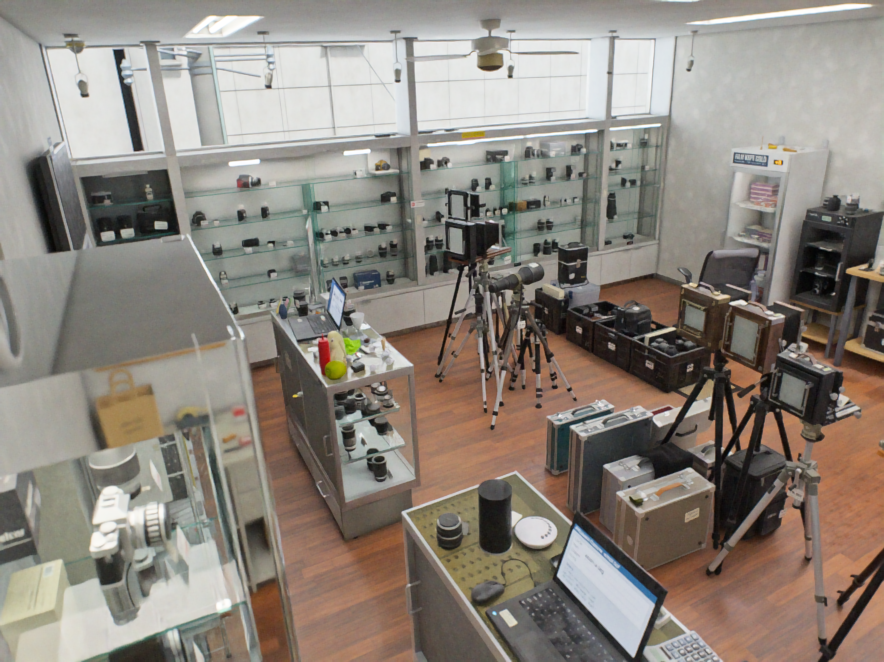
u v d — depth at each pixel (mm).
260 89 7775
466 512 1995
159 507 906
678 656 1444
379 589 2890
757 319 2544
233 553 1400
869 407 4234
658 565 2938
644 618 1412
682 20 4322
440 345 5535
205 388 680
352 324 3571
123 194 4628
